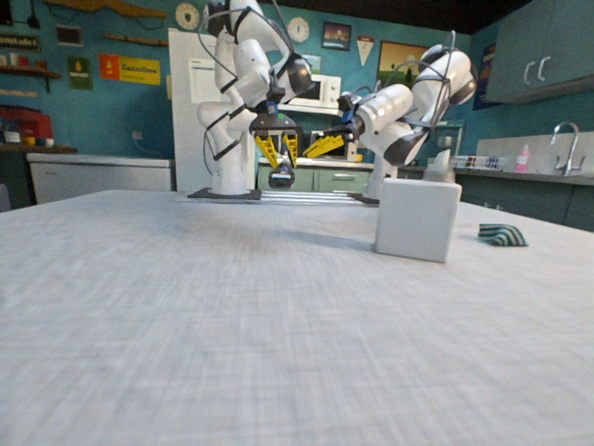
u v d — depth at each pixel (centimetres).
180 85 177.1
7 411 18.6
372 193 121.2
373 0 235.4
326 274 44.3
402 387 22.7
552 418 20.4
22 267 40.5
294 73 65.3
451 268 49.9
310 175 212.4
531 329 31.9
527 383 23.7
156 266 43.6
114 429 17.9
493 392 22.6
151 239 56.7
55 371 22.2
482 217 103.7
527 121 205.1
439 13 246.9
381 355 26.3
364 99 61.5
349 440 18.1
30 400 19.6
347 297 37.2
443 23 249.7
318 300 36.0
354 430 18.8
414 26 250.9
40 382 21.1
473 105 258.0
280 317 31.7
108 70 220.8
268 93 55.8
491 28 238.8
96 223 66.3
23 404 19.2
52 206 81.8
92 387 21.0
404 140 66.1
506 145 221.9
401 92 64.2
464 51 264.3
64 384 21.1
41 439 17.0
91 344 25.5
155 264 44.4
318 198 120.2
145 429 18.0
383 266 49.0
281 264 47.4
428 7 244.1
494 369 25.2
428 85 72.1
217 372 23.2
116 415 18.9
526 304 37.9
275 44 73.2
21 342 25.2
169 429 18.1
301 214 90.5
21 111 191.7
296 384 22.4
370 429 18.9
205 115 100.8
